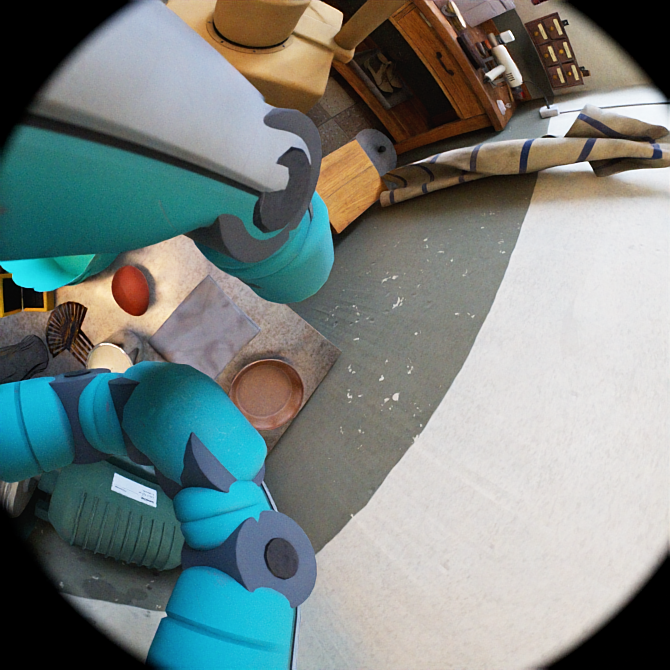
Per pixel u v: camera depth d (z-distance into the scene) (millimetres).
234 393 413
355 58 878
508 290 362
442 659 97
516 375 283
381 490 310
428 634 130
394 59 843
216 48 196
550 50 394
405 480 299
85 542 98
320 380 520
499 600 123
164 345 327
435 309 451
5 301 117
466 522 212
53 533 110
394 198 803
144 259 290
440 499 252
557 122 507
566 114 494
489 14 378
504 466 227
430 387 366
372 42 884
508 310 344
